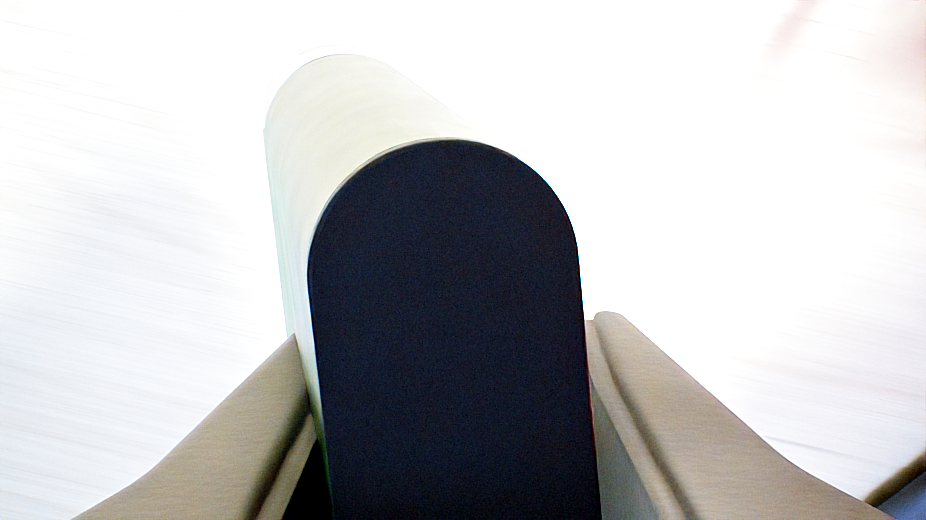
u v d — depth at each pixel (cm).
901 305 21.2
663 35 18.4
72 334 24.3
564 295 6.9
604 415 8.2
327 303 6.8
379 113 7.8
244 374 24.5
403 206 6.7
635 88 19.0
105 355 24.6
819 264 20.8
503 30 18.7
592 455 7.0
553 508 7.0
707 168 19.8
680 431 7.7
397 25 18.8
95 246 22.7
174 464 7.4
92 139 21.1
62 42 19.8
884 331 21.6
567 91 19.2
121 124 20.8
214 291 23.1
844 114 18.8
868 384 22.5
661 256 21.1
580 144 19.8
